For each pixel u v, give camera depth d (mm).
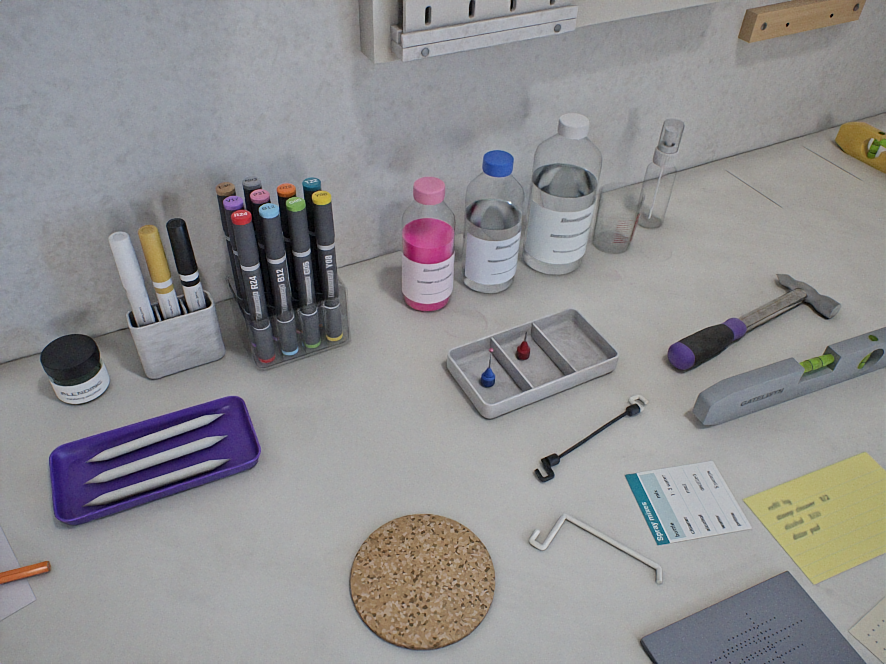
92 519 535
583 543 538
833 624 492
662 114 857
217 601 497
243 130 627
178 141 606
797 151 978
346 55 628
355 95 656
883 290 766
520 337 690
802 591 509
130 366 655
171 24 548
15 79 522
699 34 806
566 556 530
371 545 525
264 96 617
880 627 497
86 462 568
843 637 486
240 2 561
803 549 539
